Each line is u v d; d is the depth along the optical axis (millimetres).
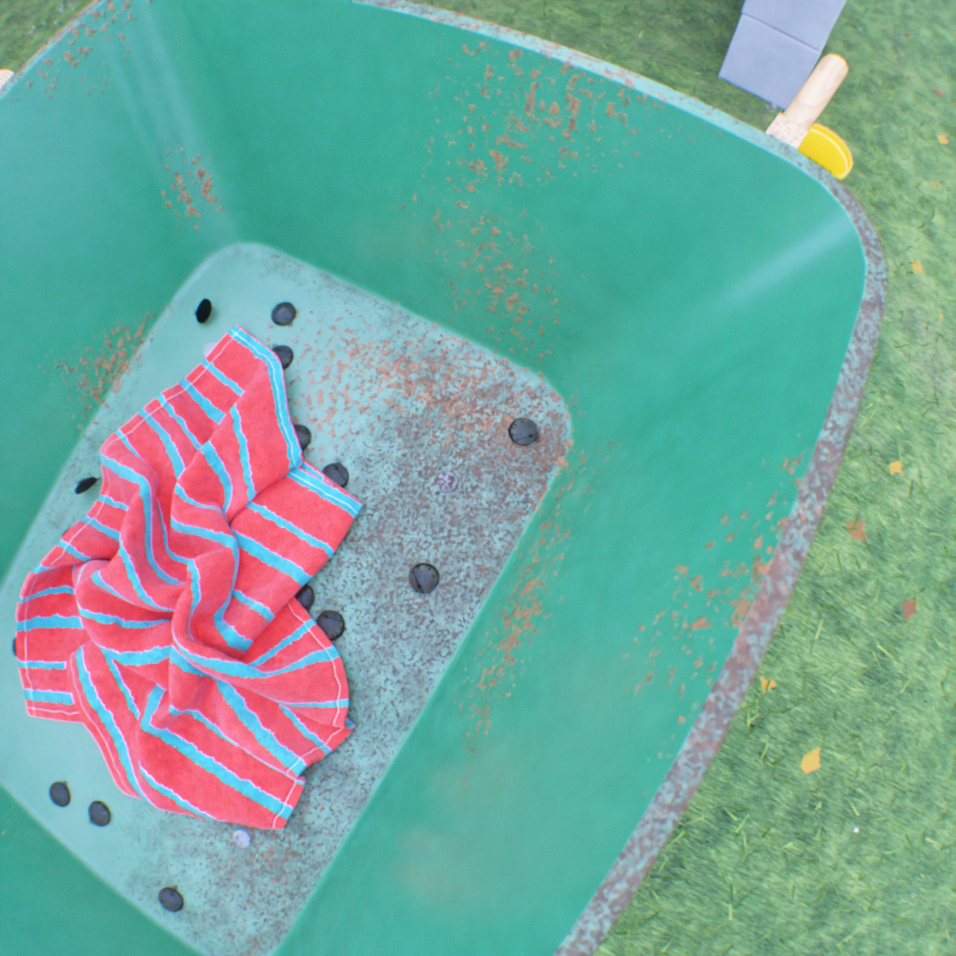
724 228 357
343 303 555
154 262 527
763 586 247
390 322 549
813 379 289
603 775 263
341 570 496
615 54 1172
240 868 436
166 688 451
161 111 458
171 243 534
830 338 292
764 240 344
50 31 1302
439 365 538
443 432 524
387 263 522
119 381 540
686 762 231
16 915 343
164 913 422
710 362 390
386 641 483
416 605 490
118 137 443
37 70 355
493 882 276
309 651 466
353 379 537
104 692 452
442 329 545
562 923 222
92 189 445
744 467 305
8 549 491
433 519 506
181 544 489
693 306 401
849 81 1171
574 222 409
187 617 414
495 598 483
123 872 431
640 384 451
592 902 217
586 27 1197
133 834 441
